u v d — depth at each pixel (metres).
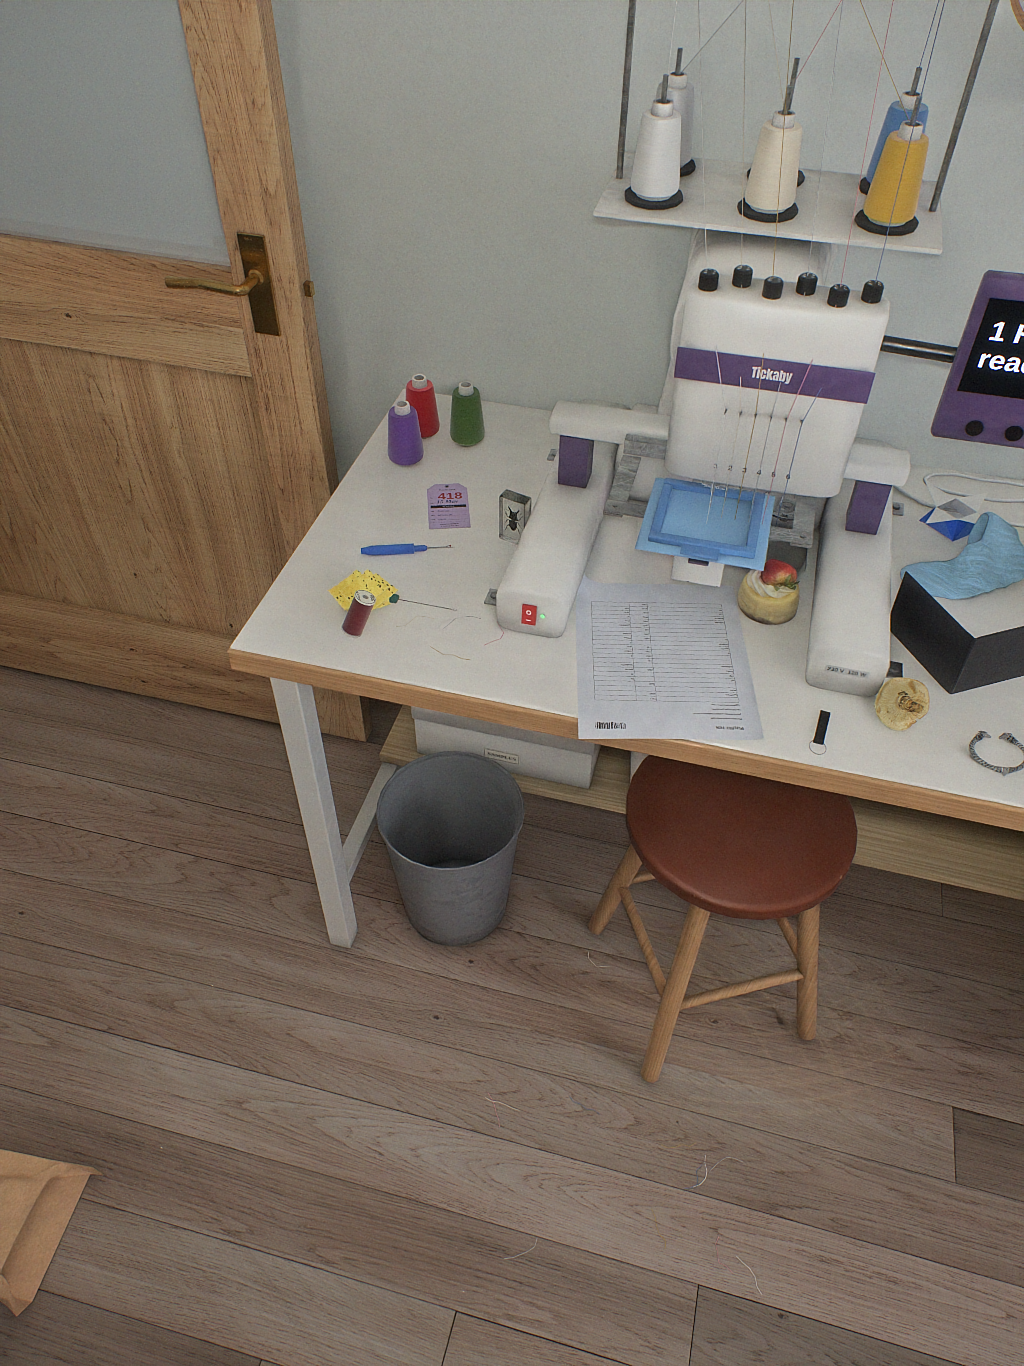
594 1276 1.510
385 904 1.940
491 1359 1.439
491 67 1.388
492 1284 1.501
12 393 1.800
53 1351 1.441
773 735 1.210
